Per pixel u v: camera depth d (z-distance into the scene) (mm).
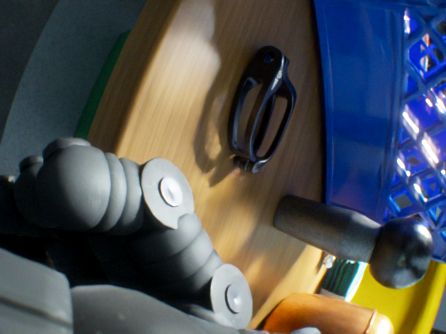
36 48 518
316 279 461
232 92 159
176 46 120
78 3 558
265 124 188
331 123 260
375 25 175
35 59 526
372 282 1035
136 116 115
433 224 237
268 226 240
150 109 120
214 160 163
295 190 265
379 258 178
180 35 120
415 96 186
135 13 697
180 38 121
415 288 930
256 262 242
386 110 213
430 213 239
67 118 643
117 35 680
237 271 60
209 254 55
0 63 608
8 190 51
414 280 163
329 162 291
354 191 292
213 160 162
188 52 127
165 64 119
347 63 212
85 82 654
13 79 661
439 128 184
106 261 60
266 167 210
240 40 152
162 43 114
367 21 177
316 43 228
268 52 157
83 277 65
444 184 206
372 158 252
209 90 145
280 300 334
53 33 539
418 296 898
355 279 507
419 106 456
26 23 630
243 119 174
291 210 234
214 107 151
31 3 615
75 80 630
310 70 230
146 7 128
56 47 559
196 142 148
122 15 669
